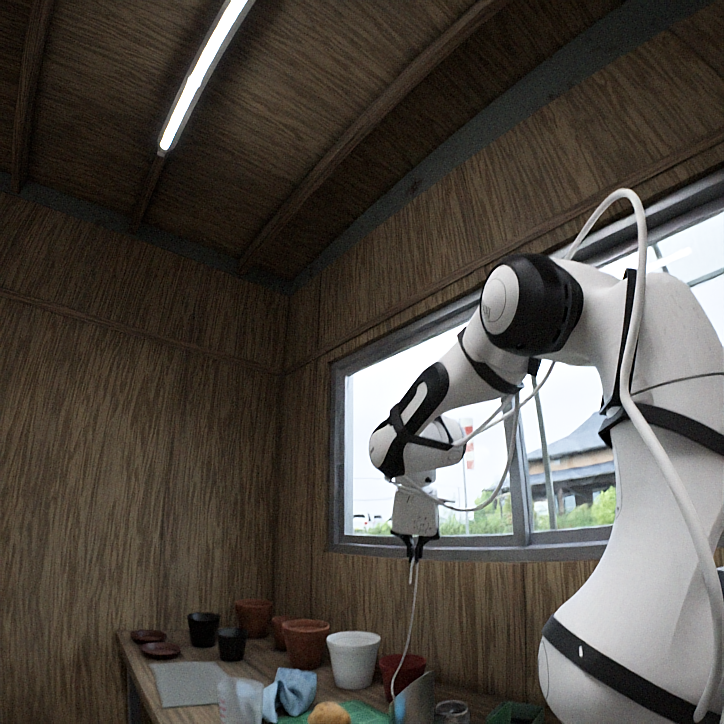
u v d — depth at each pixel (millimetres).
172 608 1300
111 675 1050
